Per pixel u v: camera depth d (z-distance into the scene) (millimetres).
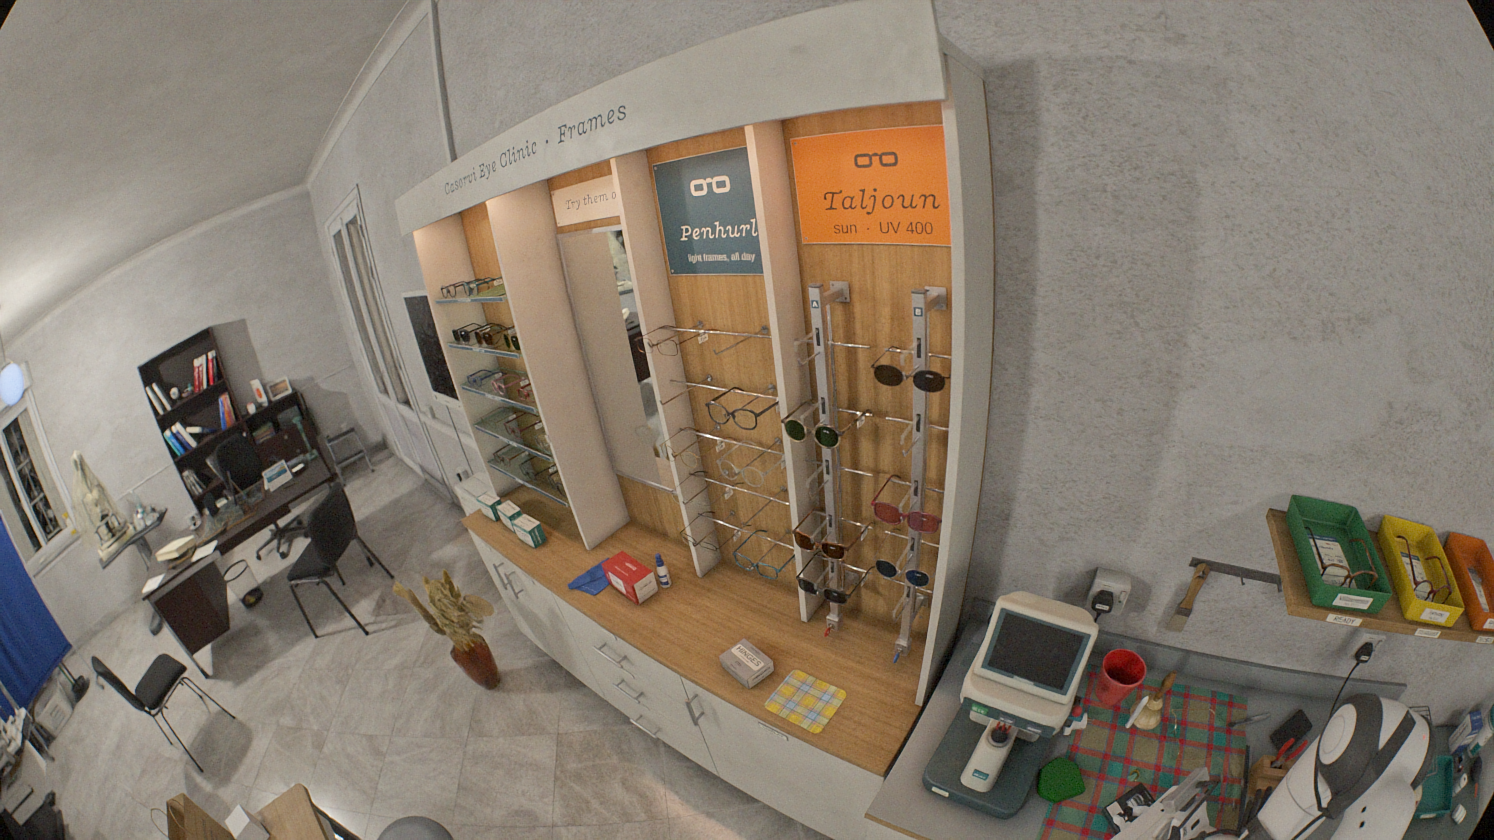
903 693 1092
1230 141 462
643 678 1491
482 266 1803
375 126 2115
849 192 877
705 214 1090
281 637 2335
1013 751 776
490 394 1732
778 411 1105
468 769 1683
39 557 1343
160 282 2576
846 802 1111
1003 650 626
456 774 1653
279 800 791
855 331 1007
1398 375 350
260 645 2243
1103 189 641
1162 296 648
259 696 1864
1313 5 216
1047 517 947
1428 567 280
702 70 660
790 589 1477
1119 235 657
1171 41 446
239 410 3474
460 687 2101
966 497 868
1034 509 960
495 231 1274
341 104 2175
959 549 919
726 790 1604
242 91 1287
